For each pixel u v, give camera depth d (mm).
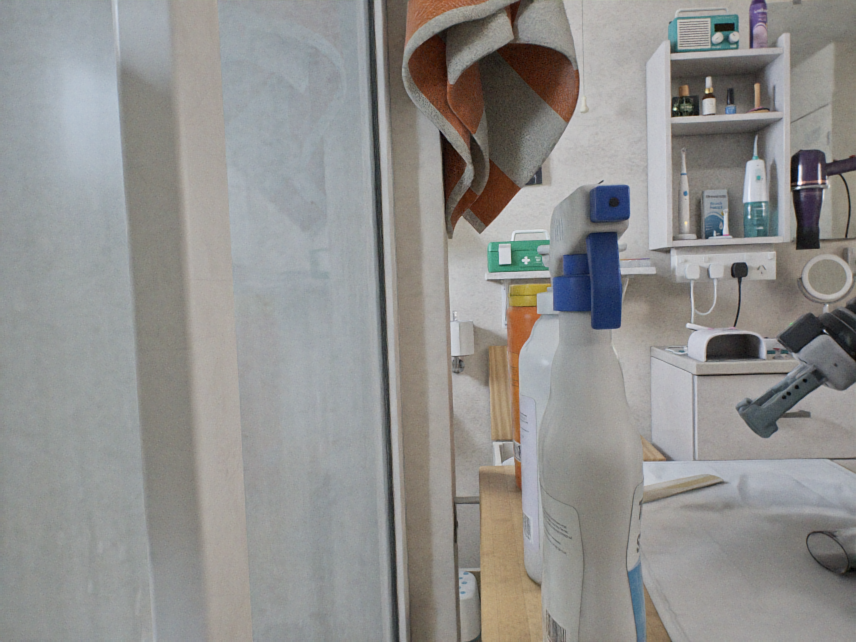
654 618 443
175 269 205
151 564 212
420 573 734
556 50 674
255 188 709
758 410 612
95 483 743
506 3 658
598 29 2066
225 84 704
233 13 698
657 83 1942
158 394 208
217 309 225
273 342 719
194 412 208
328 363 717
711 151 2060
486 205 796
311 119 701
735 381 1690
